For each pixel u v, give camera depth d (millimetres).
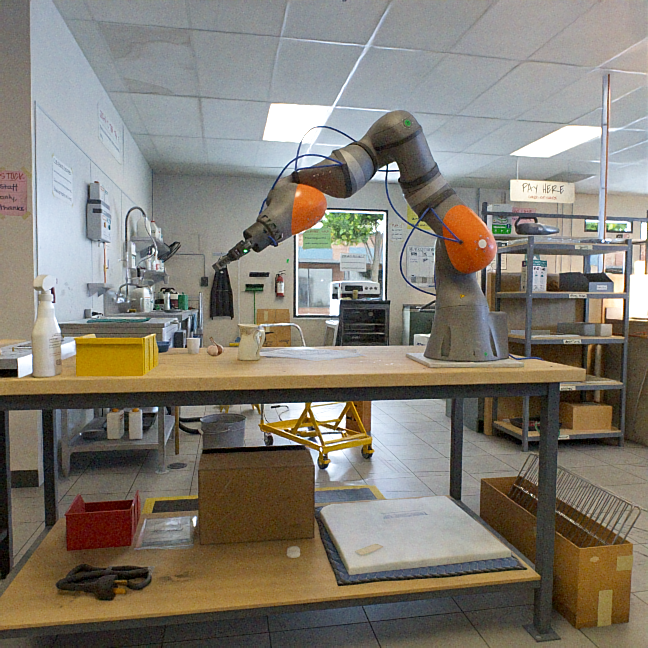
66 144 3423
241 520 1842
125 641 1610
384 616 1751
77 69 3681
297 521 1873
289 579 1610
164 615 1436
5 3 2755
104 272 4364
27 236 2837
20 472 2891
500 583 1610
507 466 3334
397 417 4691
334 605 1523
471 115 5098
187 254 7710
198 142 6060
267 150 6381
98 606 1457
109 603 1472
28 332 2864
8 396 1339
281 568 1675
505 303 4073
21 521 2462
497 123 5323
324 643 1611
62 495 2792
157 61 3962
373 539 1814
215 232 7780
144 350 1383
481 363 1582
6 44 2767
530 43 3633
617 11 3206
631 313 4248
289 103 4814
